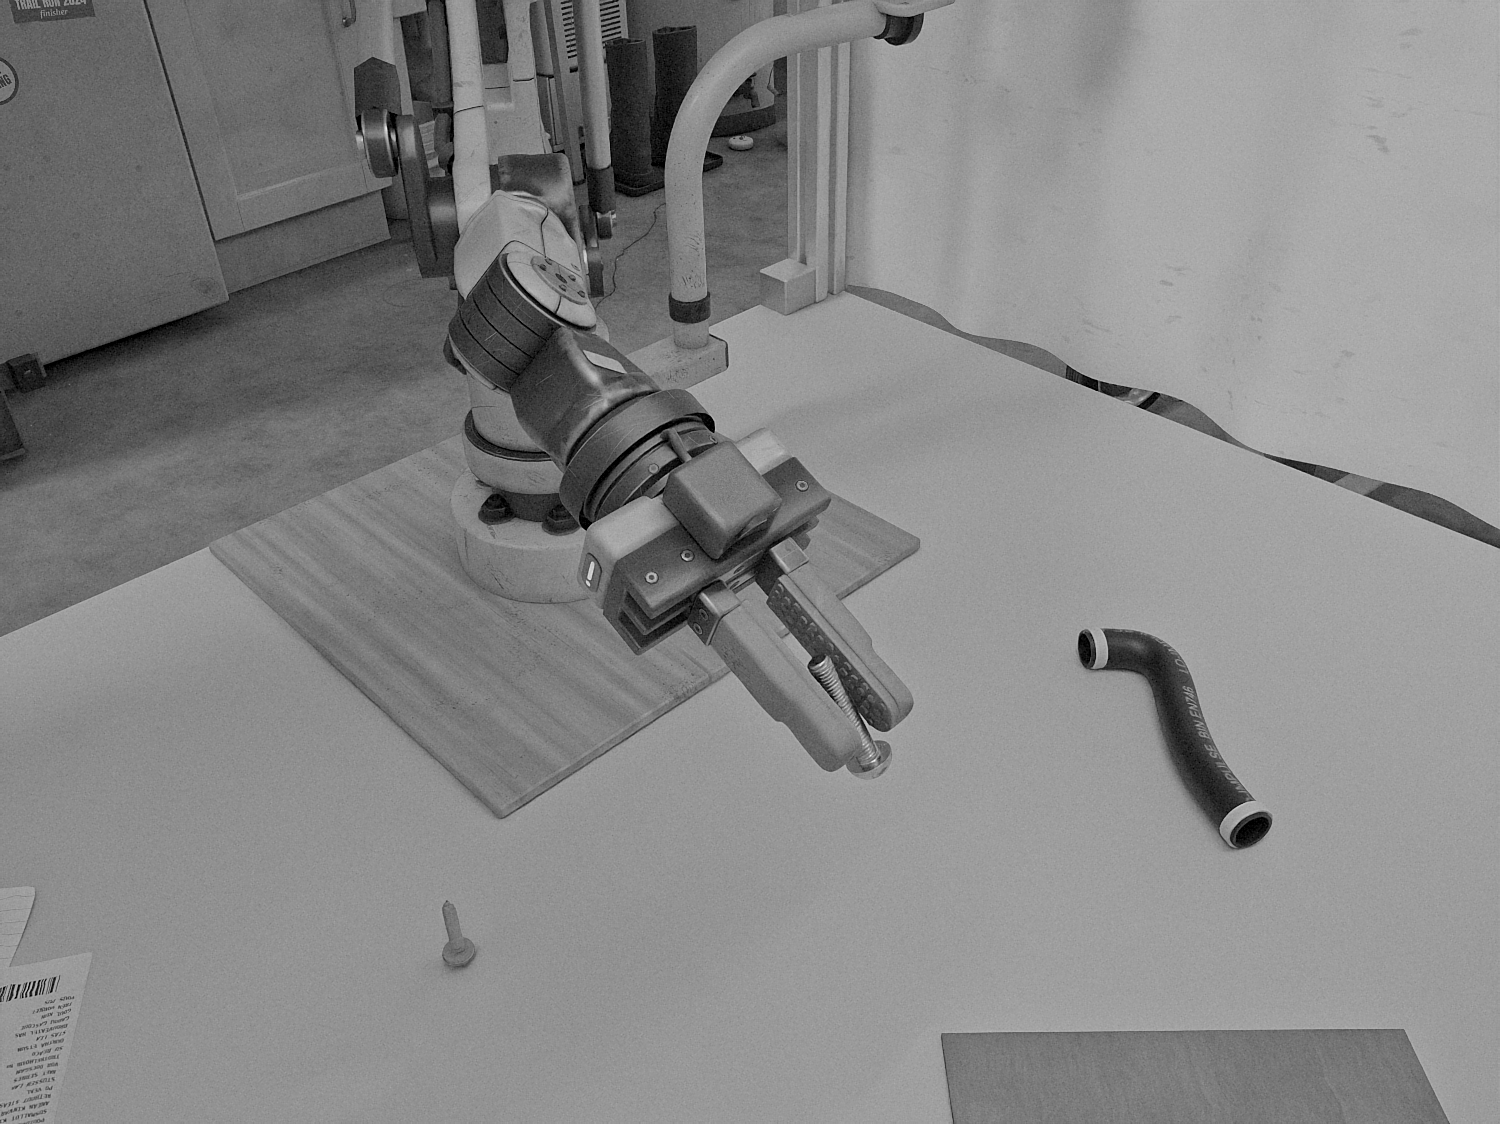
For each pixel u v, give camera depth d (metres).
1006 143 1.068
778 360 1.147
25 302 2.578
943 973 0.630
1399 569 0.881
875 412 1.069
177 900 0.678
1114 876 0.676
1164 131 0.969
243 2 2.725
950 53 1.083
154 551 2.187
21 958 0.652
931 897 0.667
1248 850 0.688
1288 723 0.764
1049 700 0.784
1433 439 0.933
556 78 3.377
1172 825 0.703
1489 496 0.915
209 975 0.640
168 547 2.196
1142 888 0.669
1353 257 0.897
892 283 1.249
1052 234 1.093
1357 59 0.839
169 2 2.619
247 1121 0.578
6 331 2.574
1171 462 0.997
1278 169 0.919
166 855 0.703
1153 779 0.730
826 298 1.248
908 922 0.655
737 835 0.704
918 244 1.203
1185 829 0.700
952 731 0.765
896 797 0.724
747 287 2.984
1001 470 0.993
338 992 0.630
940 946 0.643
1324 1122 0.562
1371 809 0.709
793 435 1.043
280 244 3.062
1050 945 0.642
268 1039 0.611
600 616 0.844
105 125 2.554
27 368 2.376
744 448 0.432
